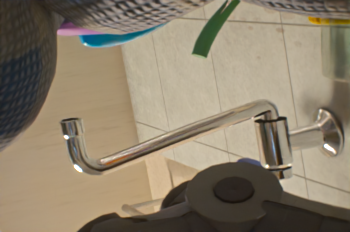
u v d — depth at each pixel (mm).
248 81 1257
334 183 1118
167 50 1487
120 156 1008
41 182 1674
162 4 120
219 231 154
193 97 1438
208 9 1315
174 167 1610
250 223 152
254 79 1240
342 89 1051
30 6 128
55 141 1673
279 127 1059
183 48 1427
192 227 153
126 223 154
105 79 1690
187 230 153
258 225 152
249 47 1230
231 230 153
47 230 1690
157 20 126
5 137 136
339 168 1099
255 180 159
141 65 1608
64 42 1655
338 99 1064
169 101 1532
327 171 1126
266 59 1196
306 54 1104
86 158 994
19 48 124
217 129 1044
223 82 1328
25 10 126
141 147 1016
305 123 1146
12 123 134
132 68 1653
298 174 1194
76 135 984
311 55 1094
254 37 1211
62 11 133
